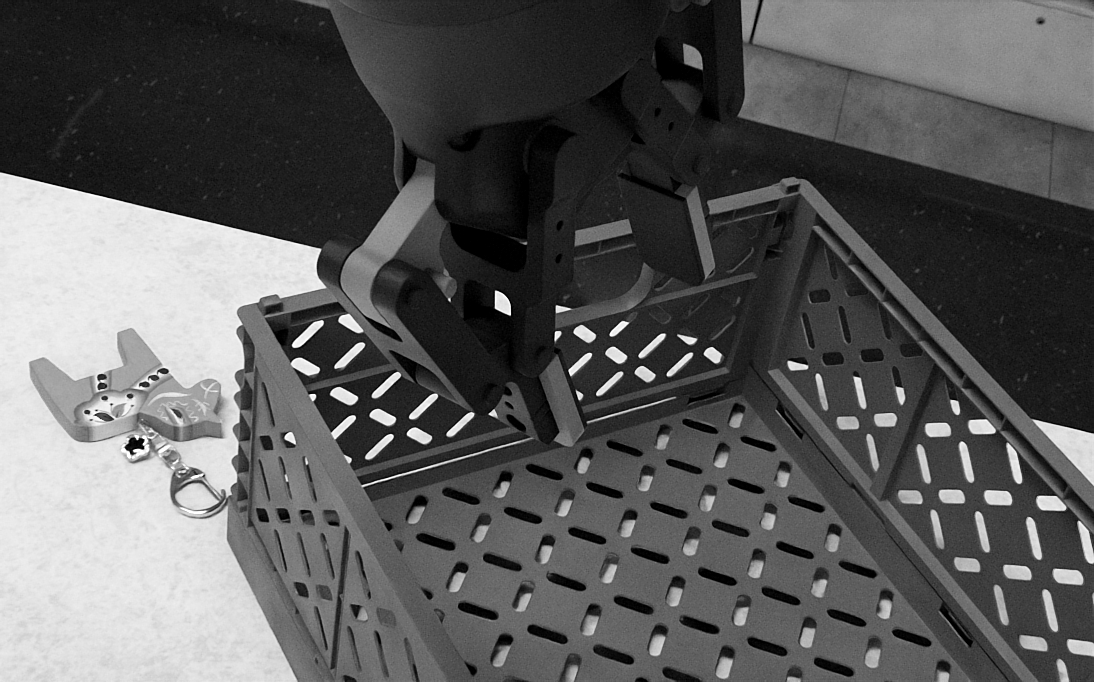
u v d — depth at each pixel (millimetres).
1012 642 701
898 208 2402
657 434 813
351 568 599
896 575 752
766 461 798
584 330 858
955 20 2546
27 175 2187
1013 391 2161
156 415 762
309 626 658
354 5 364
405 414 725
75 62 2371
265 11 2526
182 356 805
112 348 802
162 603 703
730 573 746
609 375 774
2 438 753
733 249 758
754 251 766
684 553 762
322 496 609
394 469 739
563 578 742
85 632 687
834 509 781
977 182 2474
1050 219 2435
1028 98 2597
